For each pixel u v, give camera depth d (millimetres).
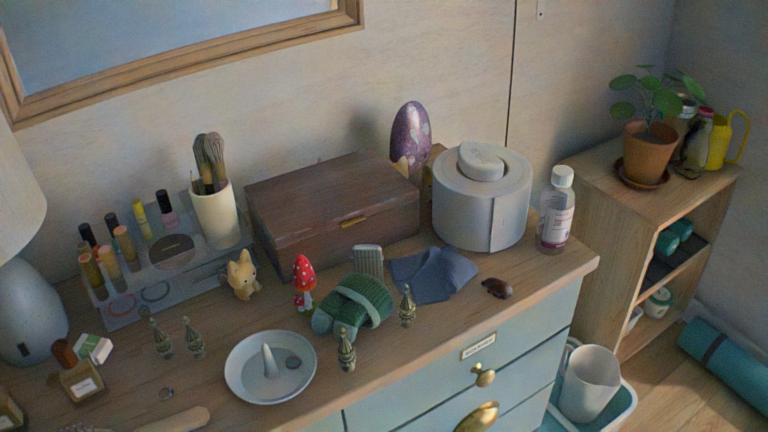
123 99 754
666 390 1483
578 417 1371
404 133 952
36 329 643
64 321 704
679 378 1512
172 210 807
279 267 770
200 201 727
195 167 876
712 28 1287
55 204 768
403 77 1012
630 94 1448
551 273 789
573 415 1376
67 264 826
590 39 1241
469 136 1184
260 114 893
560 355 960
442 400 799
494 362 825
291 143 955
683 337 1555
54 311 676
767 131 1245
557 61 1216
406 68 1005
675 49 1421
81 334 716
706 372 1516
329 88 939
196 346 672
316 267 800
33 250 779
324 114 961
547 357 930
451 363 754
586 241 1382
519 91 1198
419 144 981
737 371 1400
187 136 842
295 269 698
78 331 720
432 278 787
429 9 964
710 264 1554
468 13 1014
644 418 1415
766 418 1345
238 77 839
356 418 698
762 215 1335
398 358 678
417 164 1004
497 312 733
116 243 761
